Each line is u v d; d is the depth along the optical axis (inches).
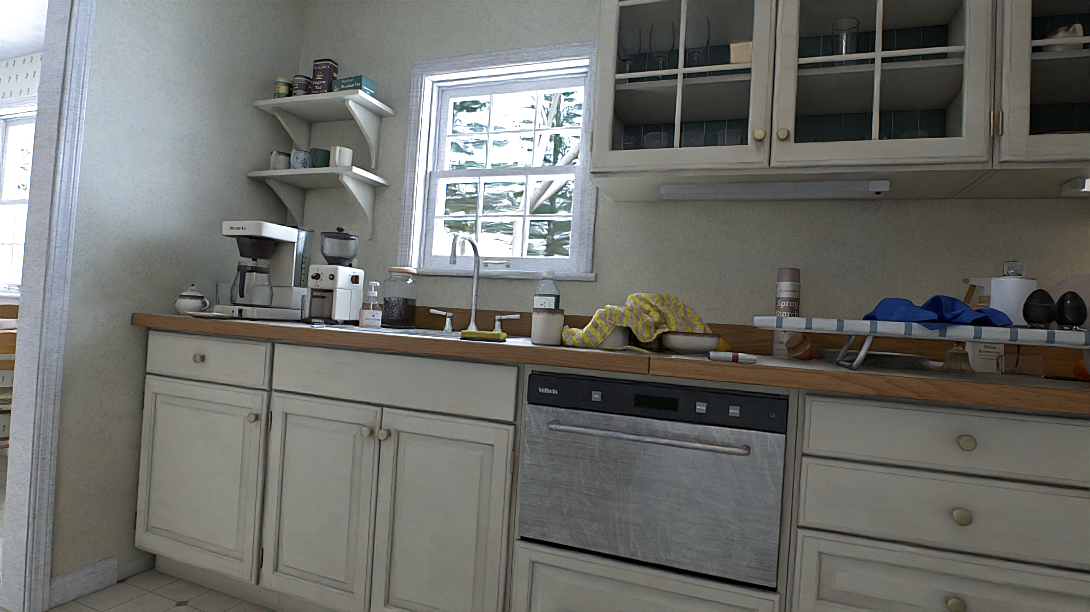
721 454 48.50
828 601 45.54
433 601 57.98
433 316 85.68
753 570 47.19
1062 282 46.49
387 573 60.12
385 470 60.59
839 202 67.61
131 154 72.76
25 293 65.51
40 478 64.47
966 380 43.07
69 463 67.70
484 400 56.81
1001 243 61.65
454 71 86.99
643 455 50.83
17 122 136.12
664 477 50.10
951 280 63.21
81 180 67.40
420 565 58.68
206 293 84.15
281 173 86.73
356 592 61.28
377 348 59.78
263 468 67.16
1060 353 58.67
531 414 54.77
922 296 64.16
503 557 55.55
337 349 63.57
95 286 69.58
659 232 75.08
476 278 79.70
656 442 48.56
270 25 92.12
